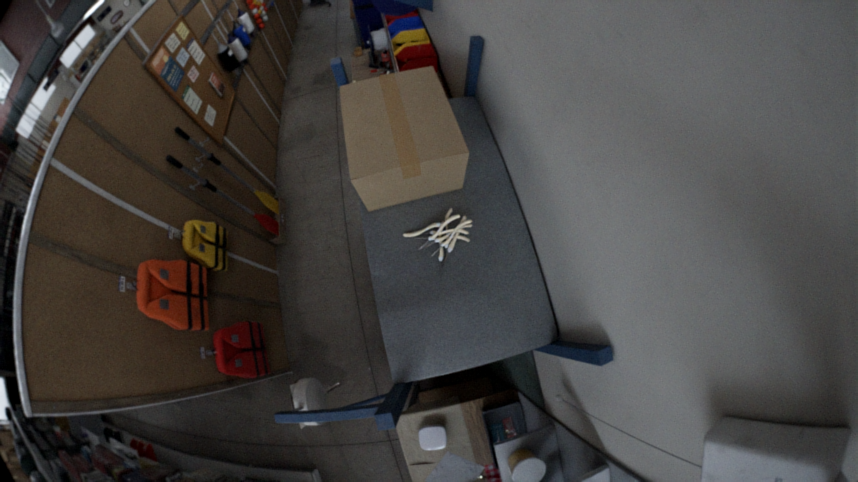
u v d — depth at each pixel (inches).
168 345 35.41
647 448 13.18
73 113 13.88
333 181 105.34
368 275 94.35
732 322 7.67
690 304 10.66
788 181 4.20
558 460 29.82
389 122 27.29
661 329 13.10
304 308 90.43
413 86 28.99
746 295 6.89
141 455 51.78
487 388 75.37
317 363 84.73
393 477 72.38
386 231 32.00
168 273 37.40
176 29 37.06
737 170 6.74
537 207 29.09
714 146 7.69
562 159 21.73
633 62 10.75
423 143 26.47
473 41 28.79
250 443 72.83
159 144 39.89
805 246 3.66
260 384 81.06
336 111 116.75
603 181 17.06
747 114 5.39
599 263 19.56
